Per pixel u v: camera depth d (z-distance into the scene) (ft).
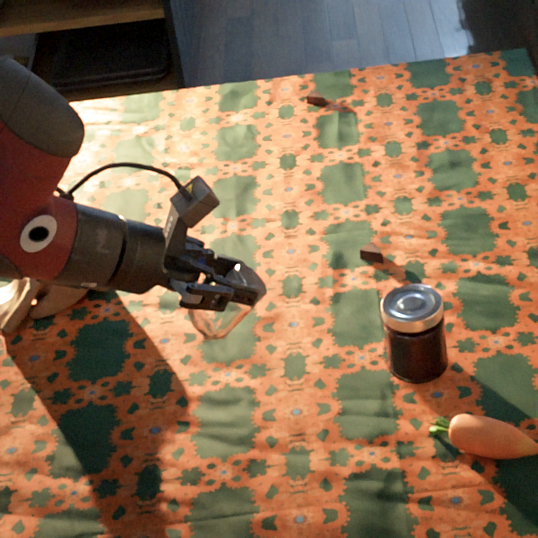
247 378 5.560
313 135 7.300
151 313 6.029
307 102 7.624
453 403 5.293
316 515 4.859
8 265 4.398
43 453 5.311
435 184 6.722
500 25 13.752
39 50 13.424
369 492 4.928
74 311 6.111
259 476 5.060
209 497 4.996
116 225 4.612
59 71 12.697
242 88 7.892
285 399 5.420
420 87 7.660
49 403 5.569
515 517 4.754
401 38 13.735
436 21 14.006
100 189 7.040
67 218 4.501
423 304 5.359
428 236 6.323
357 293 5.989
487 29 13.702
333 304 5.937
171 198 4.773
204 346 5.777
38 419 5.491
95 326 5.993
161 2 12.198
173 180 4.651
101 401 5.540
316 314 5.887
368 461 5.065
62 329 6.002
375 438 5.168
